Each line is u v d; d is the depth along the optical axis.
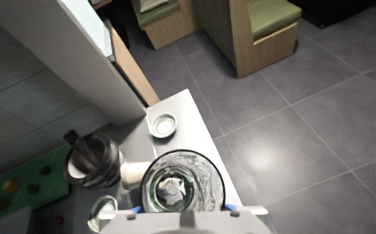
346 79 1.573
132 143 0.677
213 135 1.674
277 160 1.397
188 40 2.567
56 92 0.716
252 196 1.319
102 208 0.566
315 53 1.811
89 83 0.565
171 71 2.322
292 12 1.577
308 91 1.620
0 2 0.382
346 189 1.182
